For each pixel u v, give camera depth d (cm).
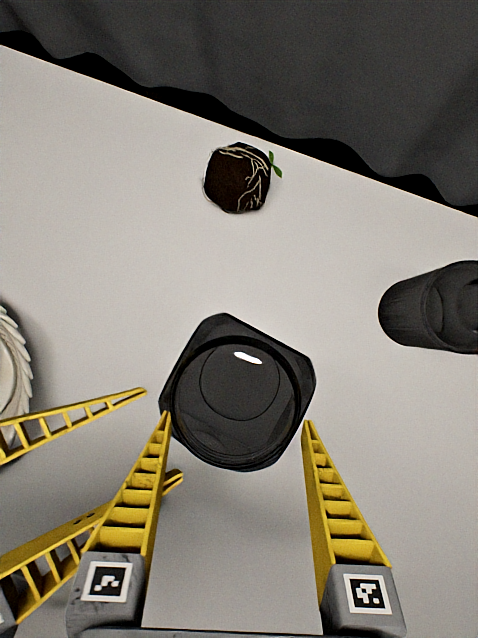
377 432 53.8
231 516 54.4
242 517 54.3
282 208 54.4
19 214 55.6
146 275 54.9
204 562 54.4
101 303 55.1
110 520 20.7
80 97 55.4
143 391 26.0
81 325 55.2
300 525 54.0
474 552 53.2
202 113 90.4
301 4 31.8
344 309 54.0
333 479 23.9
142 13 42.0
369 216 54.0
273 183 54.4
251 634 16.2
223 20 38.0
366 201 54.0
